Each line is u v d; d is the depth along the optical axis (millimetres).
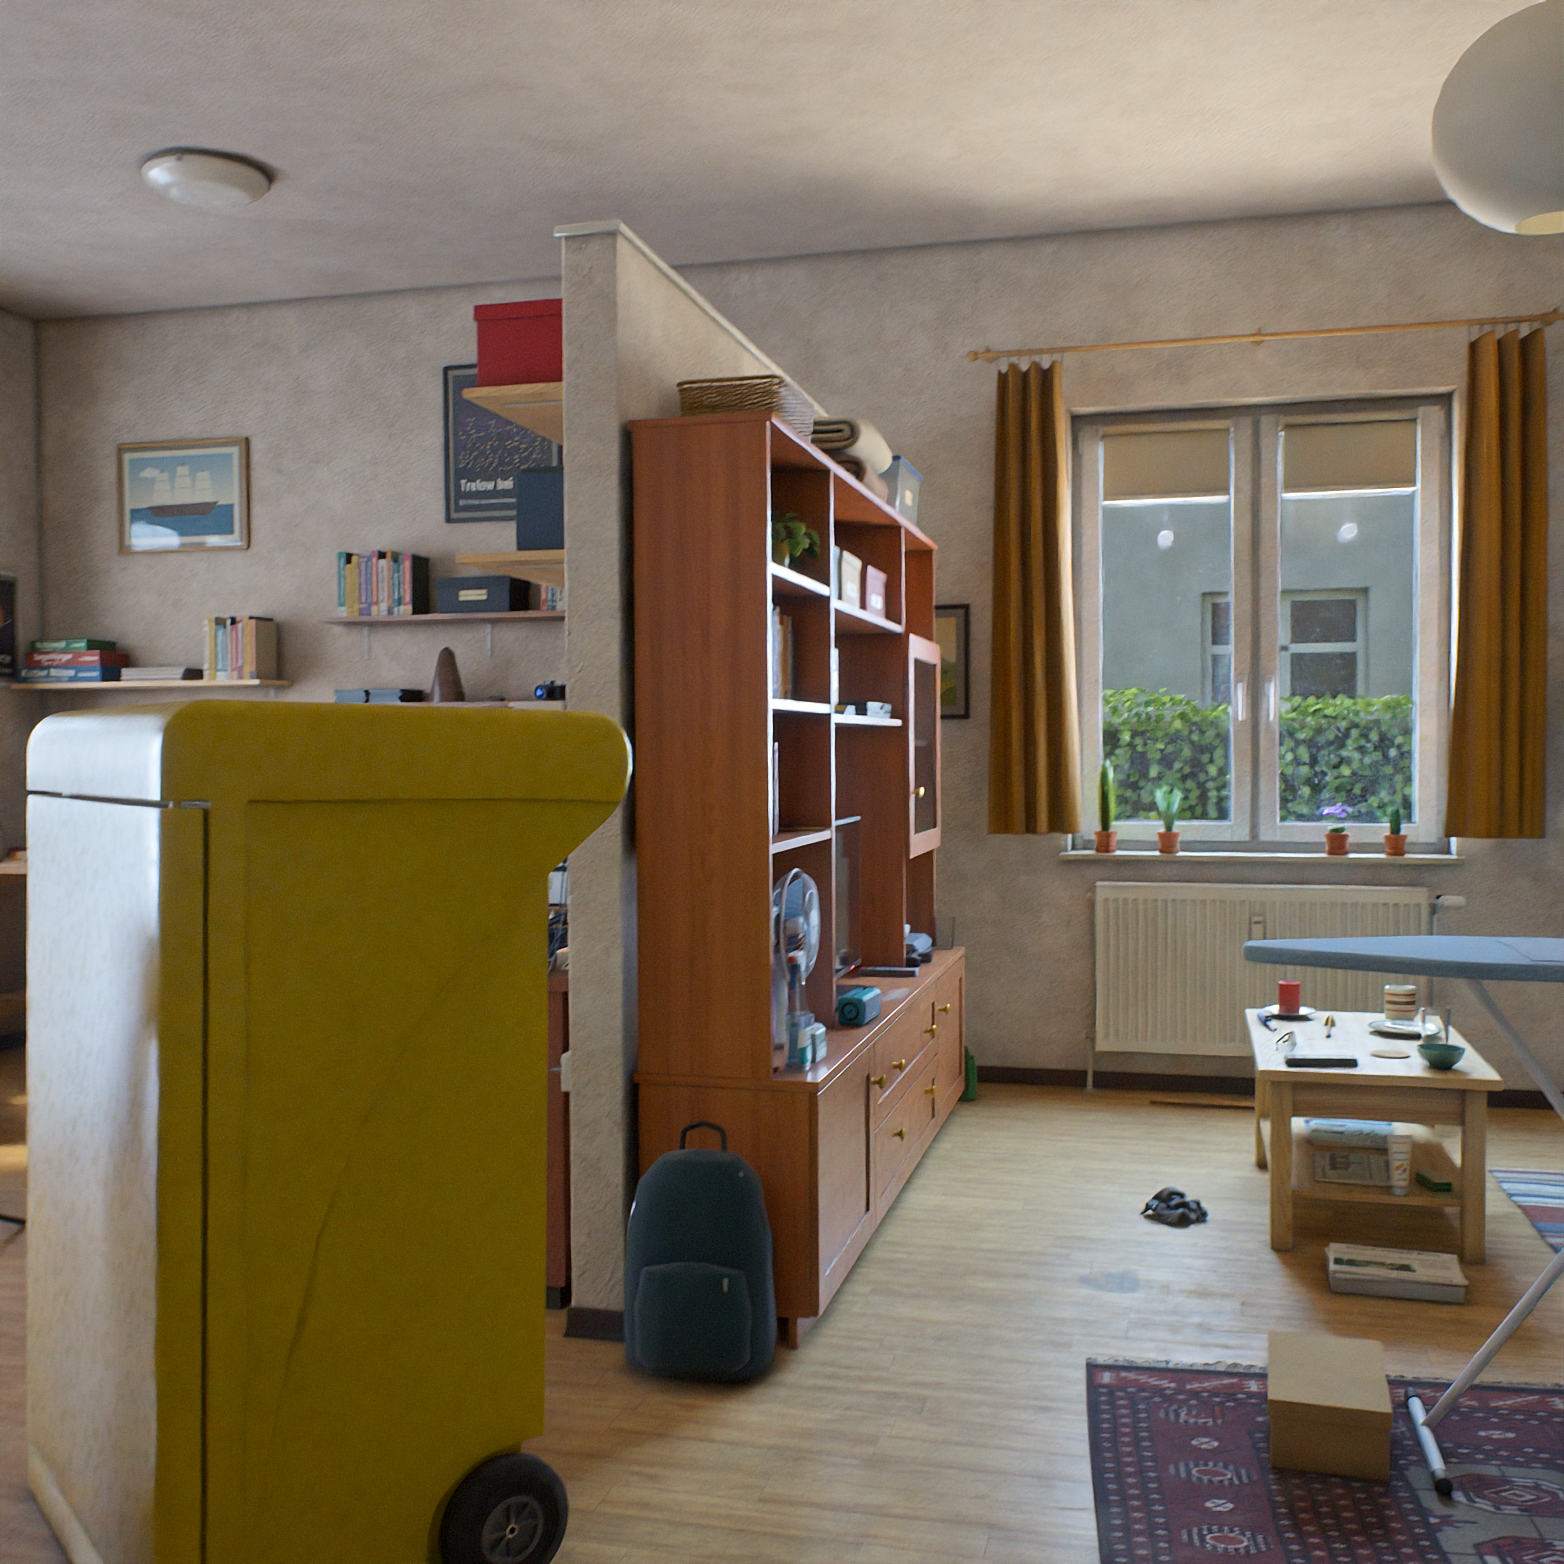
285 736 2079
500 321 3465
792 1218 3223
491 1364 2314
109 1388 2201
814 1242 3215
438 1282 2261
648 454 3253
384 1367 2215
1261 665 5627
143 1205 2058
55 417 6719
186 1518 2022
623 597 3282
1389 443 5485
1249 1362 3160
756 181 5107
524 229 5566
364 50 4133
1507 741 5176
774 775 3574
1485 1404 2940
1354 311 5414
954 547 5780
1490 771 5166
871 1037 3742
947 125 4655
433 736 2204
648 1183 3096
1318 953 2705
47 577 6752
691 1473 2691
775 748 3579
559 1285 3453
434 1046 2250
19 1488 2650
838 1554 2418
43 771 2530
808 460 3631
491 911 2279
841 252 5846
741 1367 3039
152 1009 2022
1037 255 5675
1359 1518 2510
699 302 3756
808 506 3779
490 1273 2310
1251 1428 2842
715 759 3236
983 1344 3263
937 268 5766
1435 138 3097
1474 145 2989
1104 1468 2688
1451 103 3024
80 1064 2334
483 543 6245
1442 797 5510
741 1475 2682
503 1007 2314
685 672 3246
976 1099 5522
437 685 6146
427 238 5658
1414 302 5366
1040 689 5538
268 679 6379
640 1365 3089
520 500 3513
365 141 4752
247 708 2053
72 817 2371
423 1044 2240
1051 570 5608
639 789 3279
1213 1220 4103
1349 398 5517
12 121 4586
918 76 4313
